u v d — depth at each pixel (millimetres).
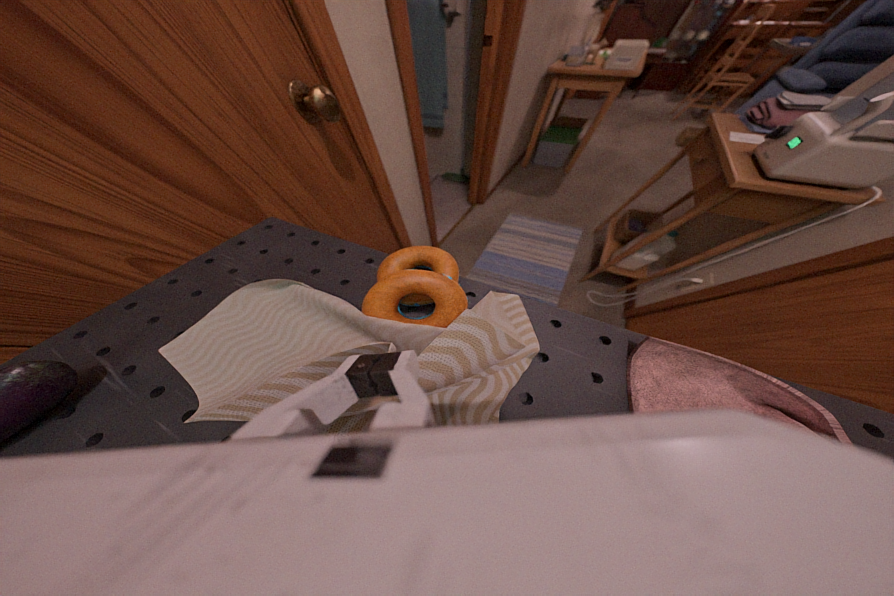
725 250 695
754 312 571
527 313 207
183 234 291
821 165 439
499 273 1238
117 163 222
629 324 1001
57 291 229
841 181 451
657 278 991
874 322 392
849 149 407
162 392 179
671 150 2148
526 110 1436
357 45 361
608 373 173
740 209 577
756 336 540
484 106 1014
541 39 1046
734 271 678
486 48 835
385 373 72
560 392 166
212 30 231
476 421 135
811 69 1646
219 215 314
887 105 358
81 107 193
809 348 447
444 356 97
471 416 139
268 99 298
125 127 216
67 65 179
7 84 165
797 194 485
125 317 214
